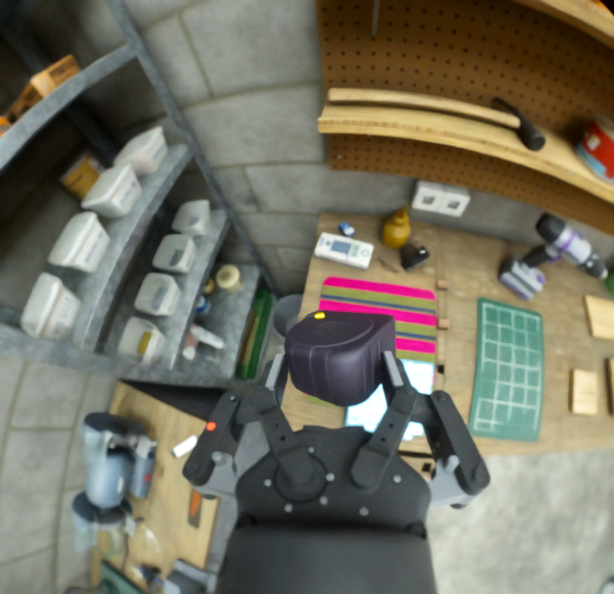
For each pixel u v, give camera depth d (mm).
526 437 339
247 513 68
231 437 111
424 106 236
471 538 749
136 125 468
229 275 1017
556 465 745
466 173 383
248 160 566
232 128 471
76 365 296
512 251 516
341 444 92
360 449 87
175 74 333
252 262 1164
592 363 336
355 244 586
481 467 63
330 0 168
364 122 242
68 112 343
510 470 853
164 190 444
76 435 521
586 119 142
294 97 375
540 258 361
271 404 119
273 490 75
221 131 482
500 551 640
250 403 128
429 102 228
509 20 100
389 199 584
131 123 456
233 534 54
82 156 364
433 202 493
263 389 129
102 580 353
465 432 80
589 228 339
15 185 292
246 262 1179
